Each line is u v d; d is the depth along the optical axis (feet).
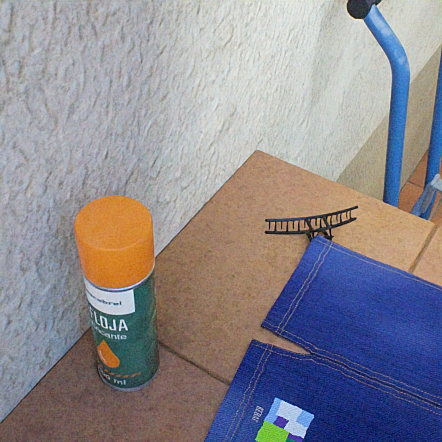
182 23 1.928
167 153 2.176
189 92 2.134
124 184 2.021
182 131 2.203
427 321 2.233
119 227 1.631
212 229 2.511
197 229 2.509
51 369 2.088
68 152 1.711
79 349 2.137
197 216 2.556
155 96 1.965
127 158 1.973
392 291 2.316
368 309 2.260
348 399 2.026
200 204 2.582
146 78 1.883
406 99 2.818
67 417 1.977
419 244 2.483
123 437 1.938
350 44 3.388
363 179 5.070
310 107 3.253
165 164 2.196
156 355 2.018
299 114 3.155
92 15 1.572
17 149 1.539
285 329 2.196
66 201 1.794
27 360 1.961
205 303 2.274
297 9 2.613
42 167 1.645
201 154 2.403
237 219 2.550
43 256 1.808
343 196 2.651
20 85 1.462
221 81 2.299
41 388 2.040
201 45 2.076
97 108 1.741
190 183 2.424
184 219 2.510
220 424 1.962
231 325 2.214
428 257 2.440
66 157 1.713
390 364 2.115
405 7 4.021
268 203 2.614
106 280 1.659
